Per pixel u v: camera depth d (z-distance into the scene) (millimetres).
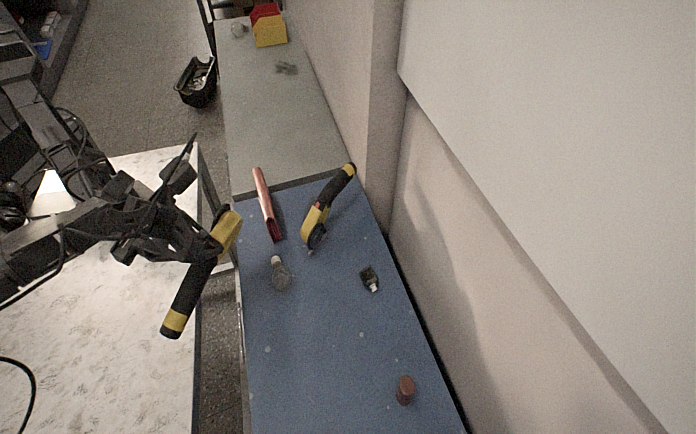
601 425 517
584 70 381
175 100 2862
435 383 737
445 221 834
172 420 708
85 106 2796
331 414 704
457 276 831
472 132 587
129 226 507
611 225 385
